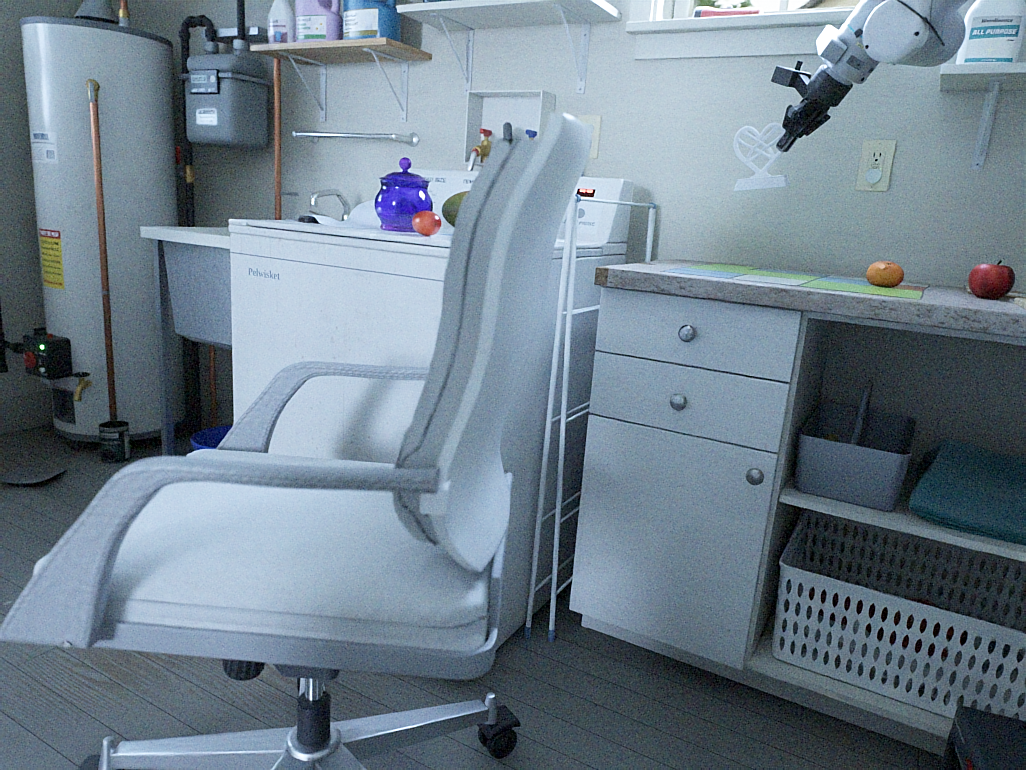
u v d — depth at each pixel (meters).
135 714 1.407
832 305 1.290
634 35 1.919
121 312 2.597
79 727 1.363
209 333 2.094
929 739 1.453
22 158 2.728
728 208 1.878
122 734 1.354
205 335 2.105
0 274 2.734
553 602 1.715
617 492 1.593
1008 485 1.430
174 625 0.849
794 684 1.493
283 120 2.569
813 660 1.548
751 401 1.416
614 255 1.841
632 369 1.526
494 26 2.093
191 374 3.064
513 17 1.976
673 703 1.550
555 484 1.768
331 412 1.590
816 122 1.539
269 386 1.261
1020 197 1.575
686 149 1.904
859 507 1.416
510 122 2.134
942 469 1.417
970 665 1.571
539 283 0.851
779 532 1.581
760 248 1.856
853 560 1.790
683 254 1.956
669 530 1.548
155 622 0.851
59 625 0.817
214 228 2.279
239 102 2.428
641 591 1.607
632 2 1.892
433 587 0.860
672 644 1.592
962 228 1.636
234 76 2.386
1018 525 1.317
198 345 2.846
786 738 1.469
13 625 0.819
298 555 0.894
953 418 1.684
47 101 2.405
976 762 1.120
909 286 1.554
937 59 1.305
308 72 2.477
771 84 1.778
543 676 1.608
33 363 2.559
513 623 1.700
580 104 2.024
